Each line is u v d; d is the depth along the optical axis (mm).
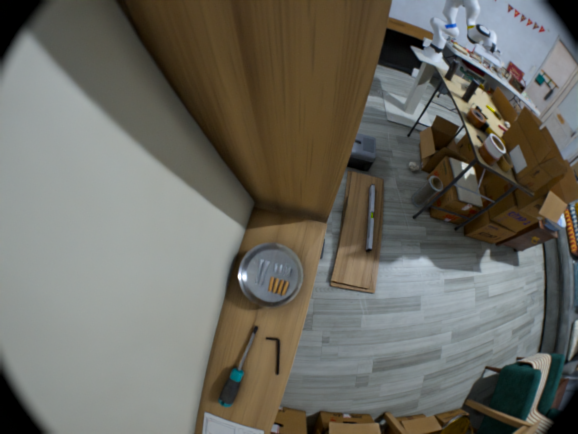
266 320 374
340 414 765
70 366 70
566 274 554
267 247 409
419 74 1244
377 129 1555
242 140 277
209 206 314
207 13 104
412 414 712
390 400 788
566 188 372
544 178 390
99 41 71
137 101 147
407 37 1519
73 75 65
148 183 192
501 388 447
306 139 246
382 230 1218
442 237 1179
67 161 90
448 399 705
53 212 82
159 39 125
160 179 209
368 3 81
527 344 687
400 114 1631
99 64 85
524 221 716
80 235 113
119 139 141
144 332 189
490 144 495
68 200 97
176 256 253
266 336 361
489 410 395
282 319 374
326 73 153
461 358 826
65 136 81
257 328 362
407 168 1398
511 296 927
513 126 499
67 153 88
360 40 113
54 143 72
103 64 90
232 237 398
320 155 268
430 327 956
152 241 208
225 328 366
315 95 181
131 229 176
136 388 150
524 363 450
